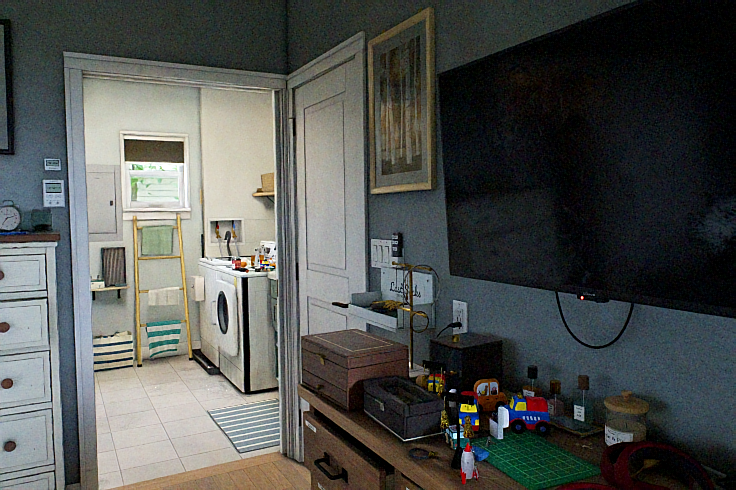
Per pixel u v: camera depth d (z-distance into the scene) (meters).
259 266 4.370
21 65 2.512
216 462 3.143
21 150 2.524
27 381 2.177
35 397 2.192
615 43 1.068
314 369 1.608
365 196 2.347
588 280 1.181
